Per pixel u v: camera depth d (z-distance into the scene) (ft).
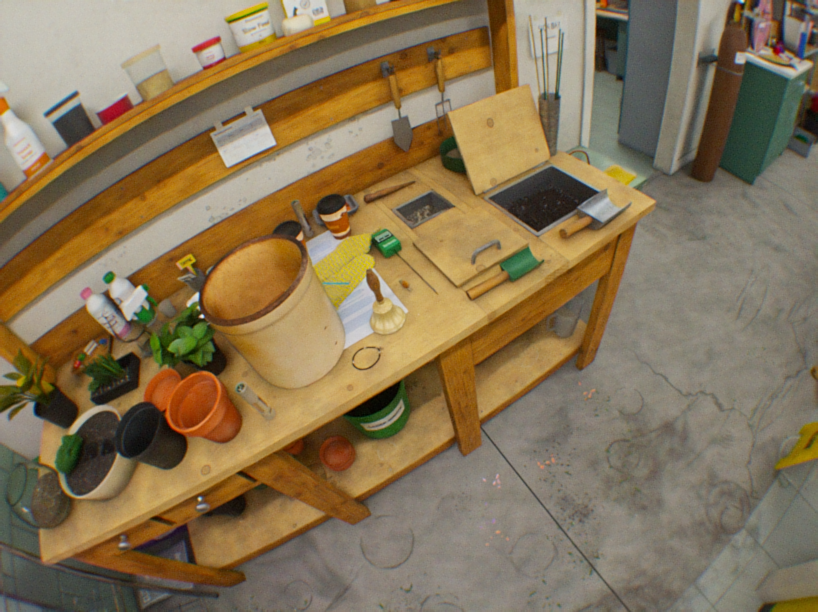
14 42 1.558
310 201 3.797
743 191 6.989
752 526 3.170
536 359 4.860
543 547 3.804
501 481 4.449
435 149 4.189
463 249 3.072
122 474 2.136
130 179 2.708
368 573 3.953
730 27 4.921
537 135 3.640
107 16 1.923
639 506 3.824
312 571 4.042
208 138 2.894
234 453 2.282
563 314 5.231
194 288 3.375
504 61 3.658
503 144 3.518
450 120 3.240
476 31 3.495
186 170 2.947
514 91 3.393
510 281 2.810
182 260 3.327
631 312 5.666
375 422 4.053
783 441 3.678
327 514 4.071
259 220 3.619
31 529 2.864
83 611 2.765
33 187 1.848
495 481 4.465
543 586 3.502
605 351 5.332
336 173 3.758
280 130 3.195
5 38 1.485
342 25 2.387
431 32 3.365
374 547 4.163
